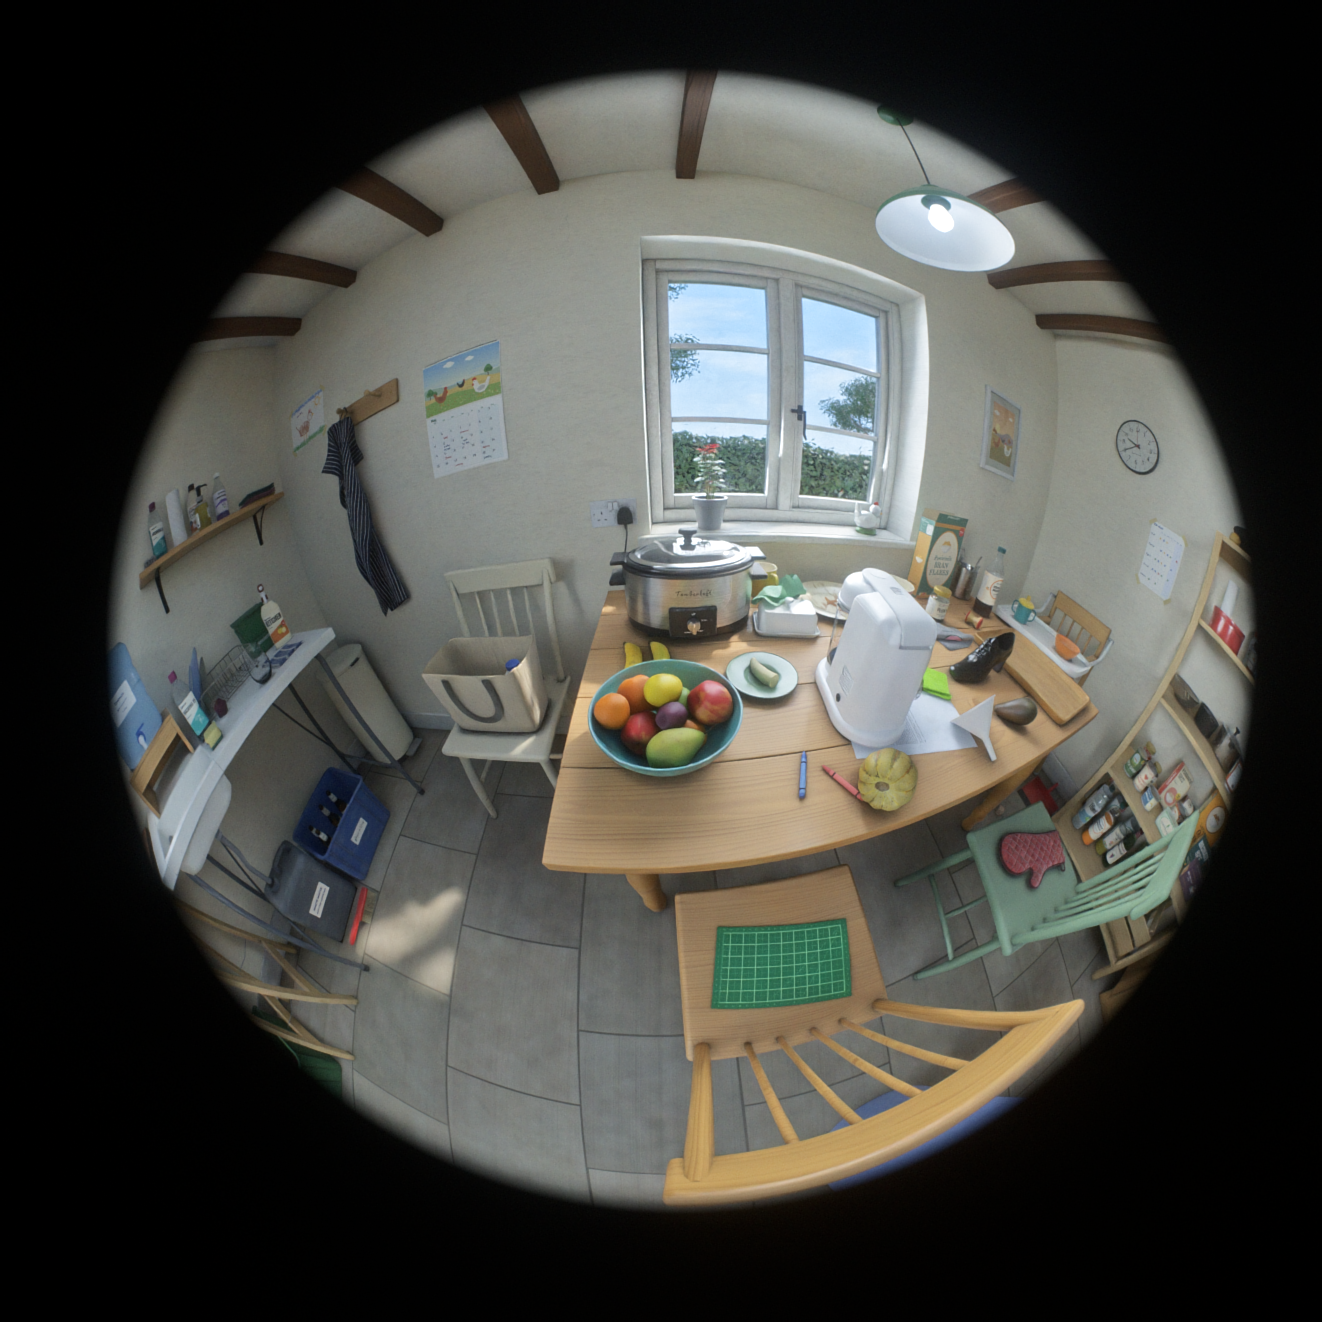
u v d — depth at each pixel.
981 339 0.512
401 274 0.300
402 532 0.882
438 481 0.812
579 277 0.504
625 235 0.421
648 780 0.469
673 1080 0.304
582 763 0.494
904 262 0.395
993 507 0.936
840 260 0.452
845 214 0.306
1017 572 1.122
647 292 0.649
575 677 1.304
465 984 0.479
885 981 0.491
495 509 0.900
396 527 0.867
